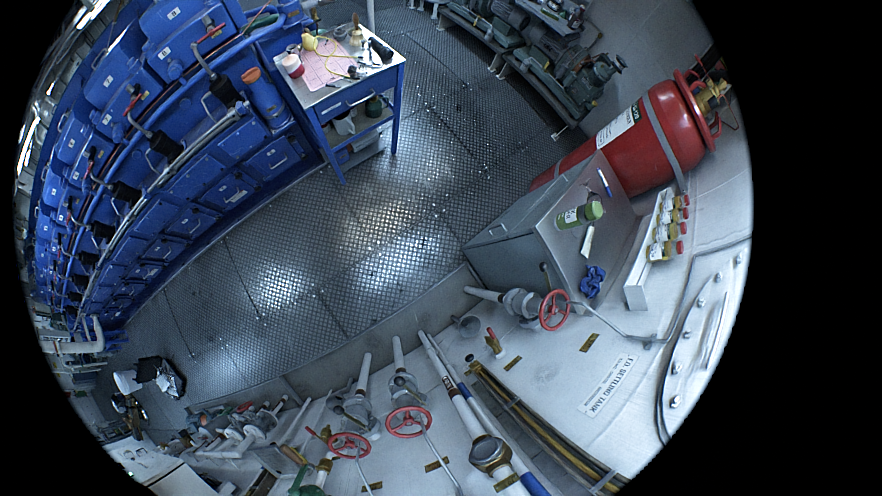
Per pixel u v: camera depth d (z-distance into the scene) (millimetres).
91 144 358
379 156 1648
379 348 1308
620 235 602
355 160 1587
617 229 609
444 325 1341
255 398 1165
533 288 808
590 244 576
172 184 801
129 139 565
